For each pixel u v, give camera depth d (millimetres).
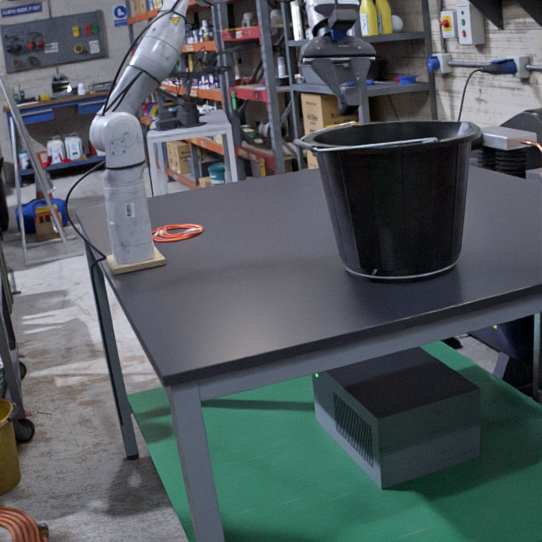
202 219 2084
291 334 1252
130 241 1682
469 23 3091
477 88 3280
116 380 2526
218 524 1258
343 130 1574
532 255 1501
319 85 4031
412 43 3716
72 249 5510
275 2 5233
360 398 1955
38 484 2502
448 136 1533
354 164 1350
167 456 2176
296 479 1997
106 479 2508
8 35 8498
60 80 8805
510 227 1707
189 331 1311
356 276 1476
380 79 4064
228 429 2298
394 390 1975
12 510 2332
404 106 3938
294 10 4096
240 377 1202
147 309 1440
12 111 4921
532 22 2811
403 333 1283
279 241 1792
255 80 5670
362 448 1975
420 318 1275
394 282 1428
